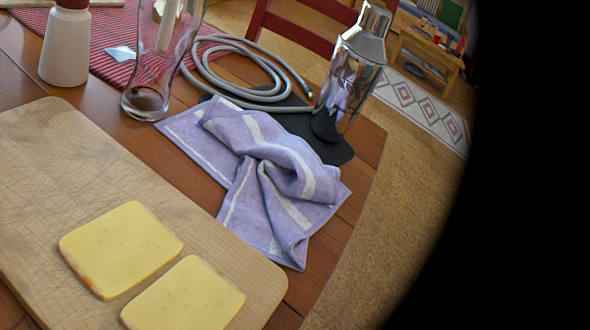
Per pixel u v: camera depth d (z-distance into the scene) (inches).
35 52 19.81
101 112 15.87
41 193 10.92
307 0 33.70
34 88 16.93
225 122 14.77
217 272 8.35
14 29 21.94
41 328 7.54
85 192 11.12
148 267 8.56
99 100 16.62
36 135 13.24
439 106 77.27
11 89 16.66
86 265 8.56
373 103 75.81
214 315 7.15
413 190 46.42
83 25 16.15
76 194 11.02
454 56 78.82
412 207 42.57
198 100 17.36
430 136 62.60
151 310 7.40
